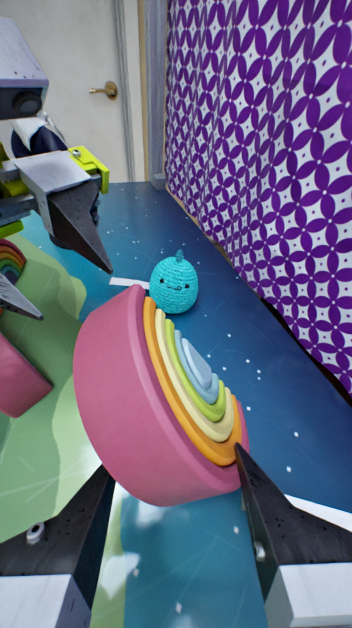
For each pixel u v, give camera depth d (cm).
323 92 24.3
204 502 22.3
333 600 6.9
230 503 22.5
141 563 19.2
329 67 23.2
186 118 53.5
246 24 31.1
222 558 19.9
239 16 31.6
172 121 58.7
